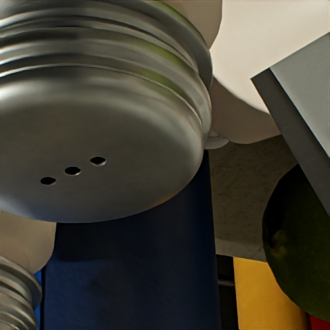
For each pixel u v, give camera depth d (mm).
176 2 141
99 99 124
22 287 201
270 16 219
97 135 130
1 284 195
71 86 123
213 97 237
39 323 238
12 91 124
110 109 125
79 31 125
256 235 391
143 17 132
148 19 133
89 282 246
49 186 140
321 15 212
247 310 1078
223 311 1774
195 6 145
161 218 266
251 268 1097
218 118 241
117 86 124
